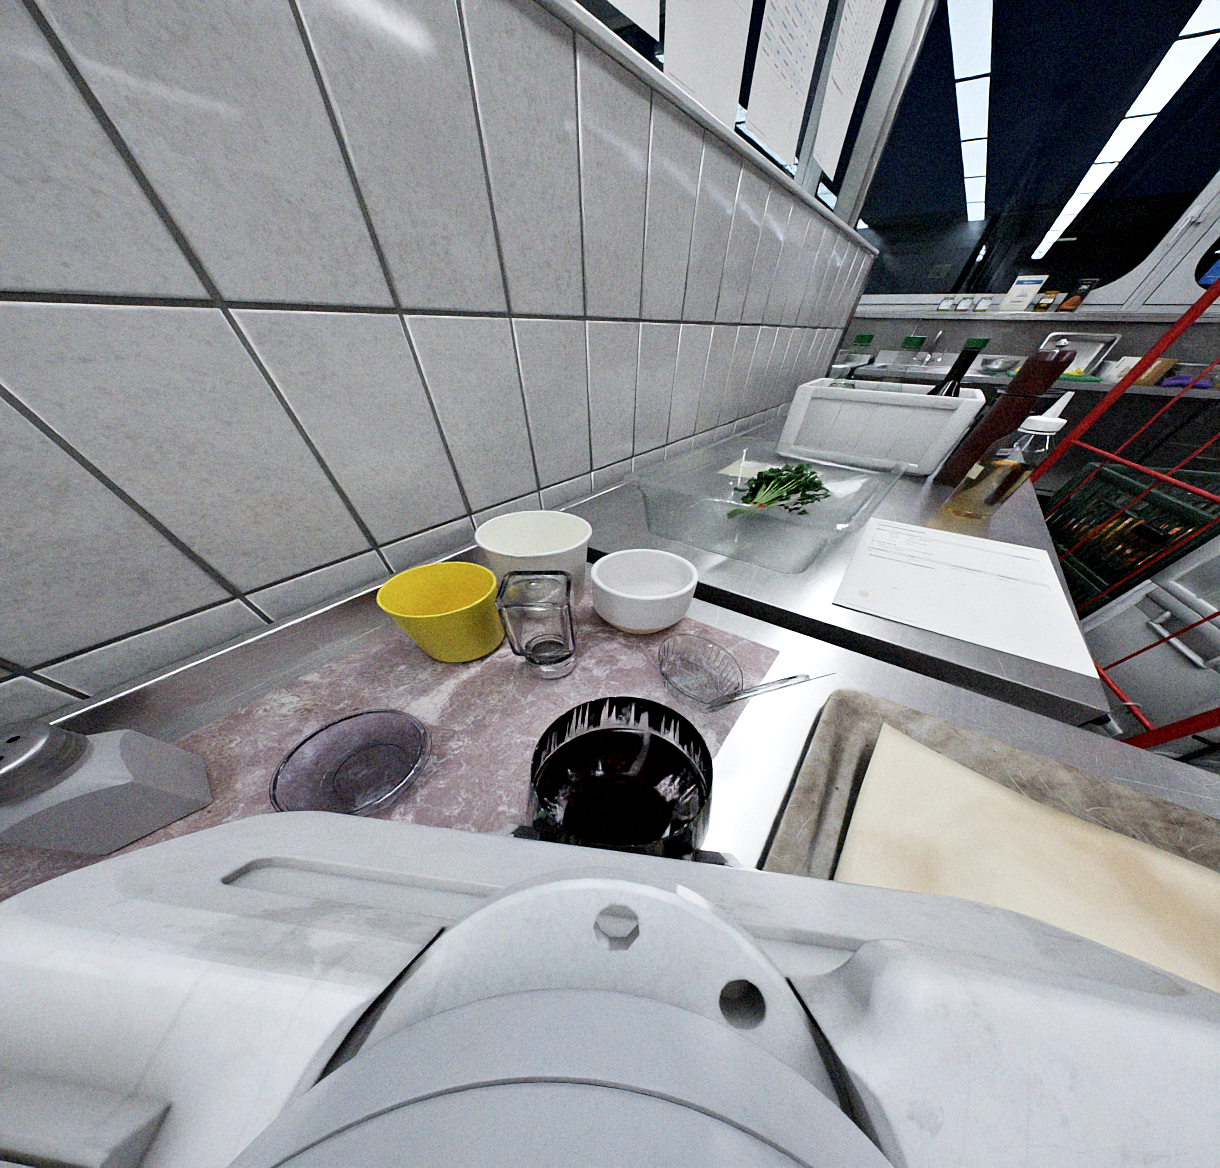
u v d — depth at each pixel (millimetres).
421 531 378
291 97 193
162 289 191
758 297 661
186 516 240
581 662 322
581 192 333
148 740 212
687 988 52
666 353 538
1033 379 569
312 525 298
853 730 272
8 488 186
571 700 289
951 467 692
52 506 199
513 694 292
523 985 52
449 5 219
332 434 278
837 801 231
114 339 188
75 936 51
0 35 138
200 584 262
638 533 525
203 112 176
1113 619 718
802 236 675
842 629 371
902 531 548
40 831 172
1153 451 2106
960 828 216
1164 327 2180
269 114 190
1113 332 2280
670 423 643
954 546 512
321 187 215
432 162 246
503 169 278
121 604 237
